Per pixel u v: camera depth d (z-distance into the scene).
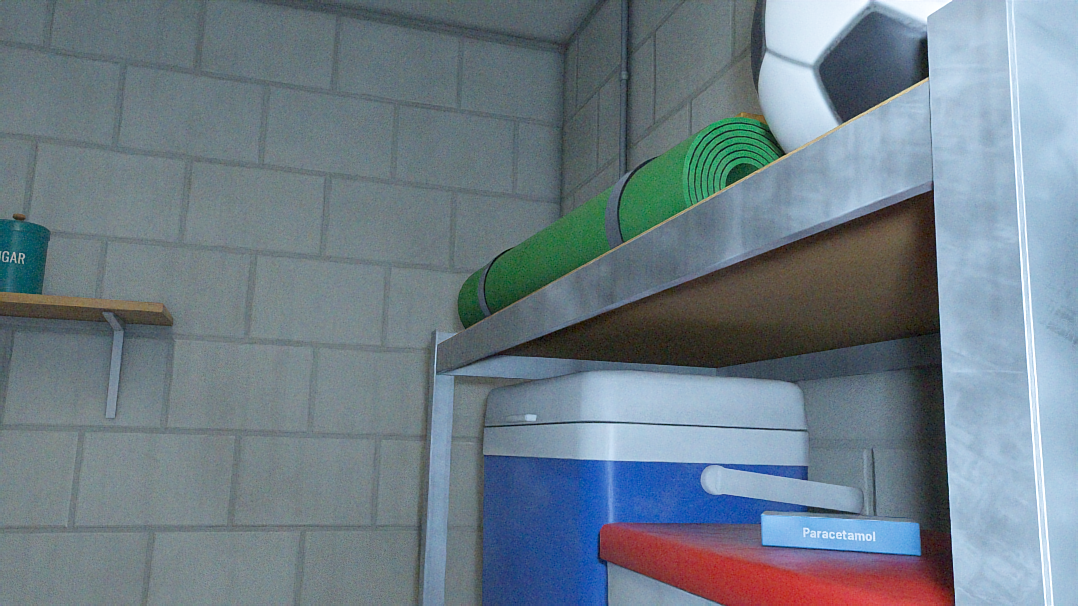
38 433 1.795
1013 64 0.284
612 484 0.816
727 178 0.687
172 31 1.993
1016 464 0.269
